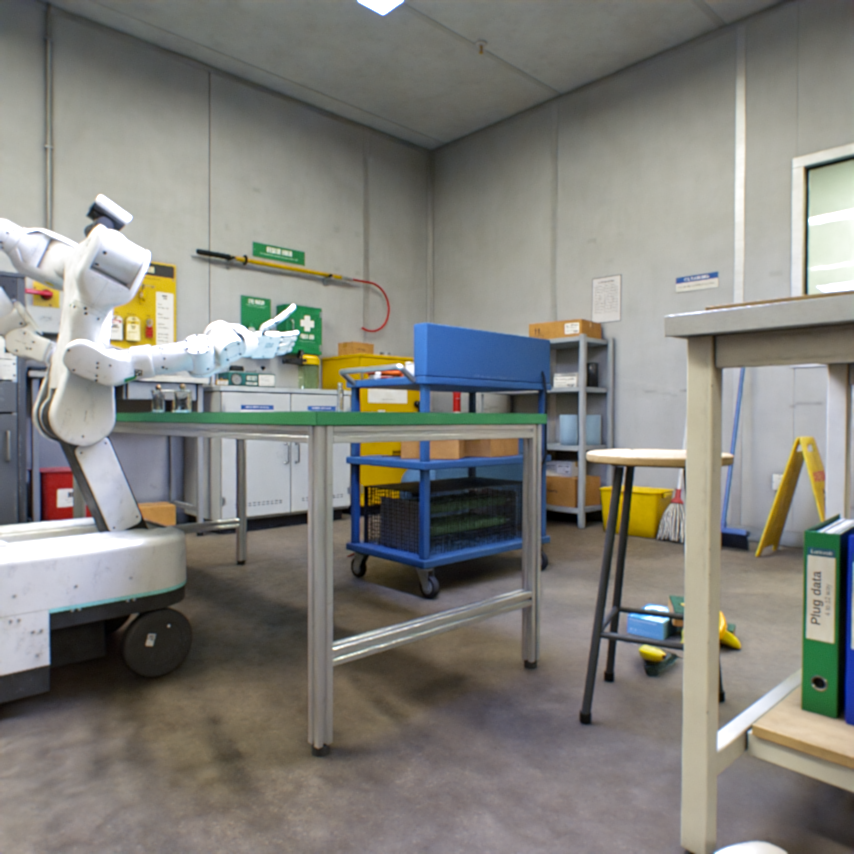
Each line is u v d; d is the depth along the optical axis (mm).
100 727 1469
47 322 3562
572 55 4141
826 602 1122
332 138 4955
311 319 4698
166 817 1140
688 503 1019
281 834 1096
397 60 4209
